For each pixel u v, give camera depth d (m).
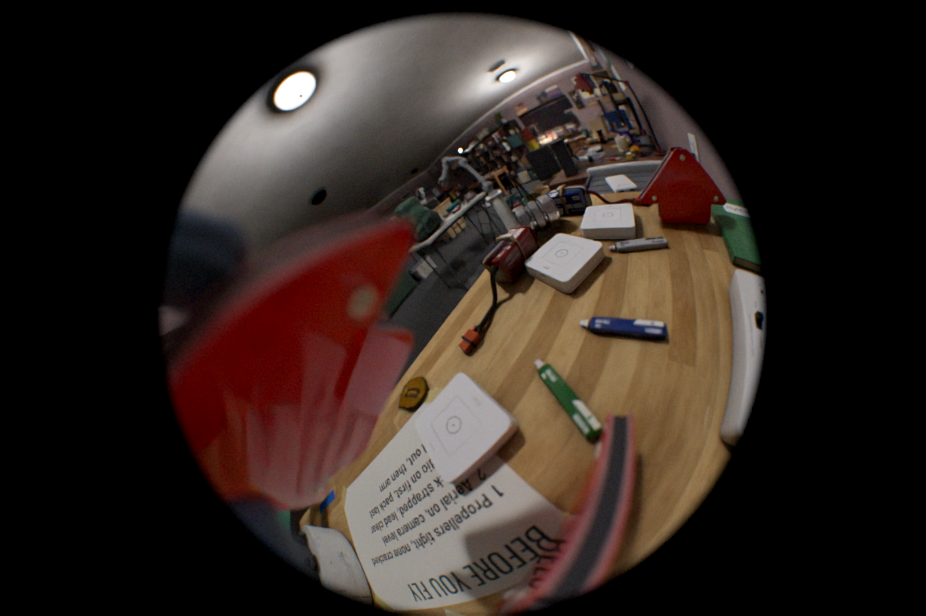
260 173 0.491
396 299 3.045
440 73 0.717
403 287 3.084
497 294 0.185
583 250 0.133
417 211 1.490
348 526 0.081
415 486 0.100
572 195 0.176
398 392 0.195
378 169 2.669
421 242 1.714
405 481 0.107
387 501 0.097
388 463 0.130
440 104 1.486
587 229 0.147
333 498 0.122
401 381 0.206
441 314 2.039
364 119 0.968
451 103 1.585
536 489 0.063
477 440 0.092
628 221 0.111
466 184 5.676
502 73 0.952
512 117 2.544
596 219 0.144
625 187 0.234
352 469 0.147
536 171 1.632
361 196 3.358
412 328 2.283
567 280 0.127
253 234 0.937
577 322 0.116
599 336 0.098
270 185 0.714
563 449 0.071
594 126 0.826
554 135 2.359
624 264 0.110
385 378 0.050
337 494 0.125
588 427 0.066
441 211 3.703
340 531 0.075
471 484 0.084
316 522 0.091
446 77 0.828
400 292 3.070
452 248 3.504
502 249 0.180
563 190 0.187
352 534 0.071
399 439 0.145
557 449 0.073
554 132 2.308
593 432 0.063
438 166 5.457
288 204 1.226
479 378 0.142
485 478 0.083
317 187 1.521
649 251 0.095
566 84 1.051
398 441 0.144
